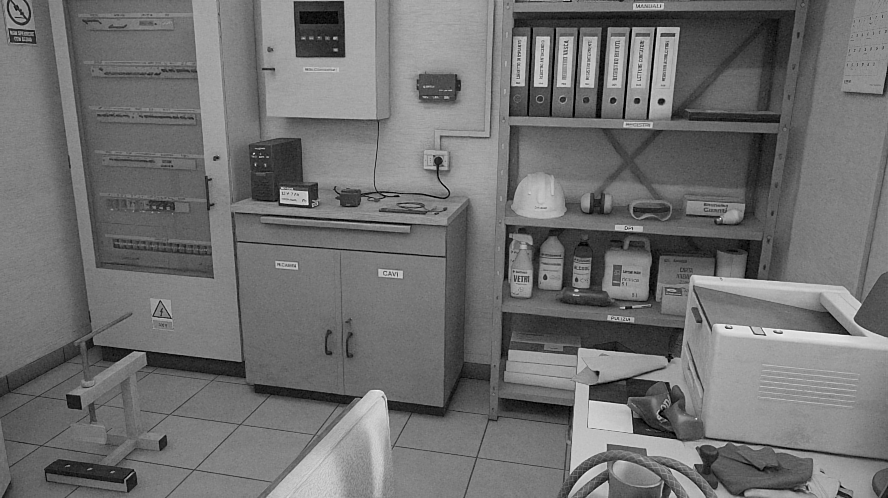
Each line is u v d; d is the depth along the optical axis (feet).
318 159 10.047
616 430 4.262
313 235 8.779
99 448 8.333
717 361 4.013
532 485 7.703
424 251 8.482
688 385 4.743
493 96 9.226
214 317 9.961
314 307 9.047
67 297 10.738
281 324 9.232
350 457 3.229
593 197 8.481
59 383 10.027
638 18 8.398
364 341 9.004
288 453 8.279
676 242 9.162
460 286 9.584
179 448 8.357
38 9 9.793
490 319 10.067
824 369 3.883
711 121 7.700
